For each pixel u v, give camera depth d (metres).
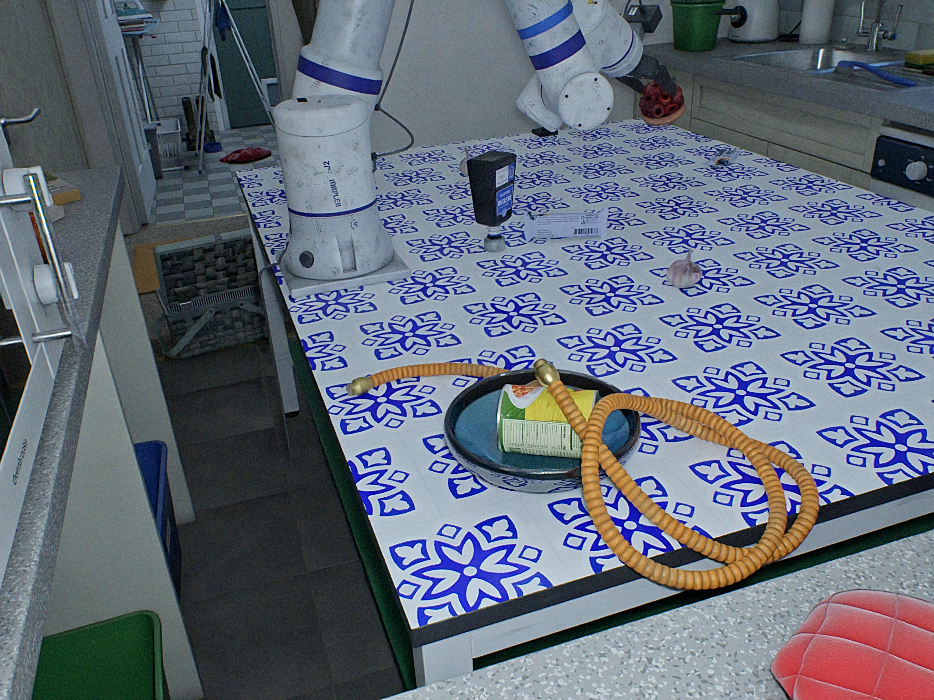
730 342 1.148
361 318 1.284
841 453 0.899
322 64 1.423
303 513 2.053
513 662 0.480
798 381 1.043
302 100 1.367
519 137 2.347
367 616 1.730
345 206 1.361
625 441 0.874
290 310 1.326
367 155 1.366
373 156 1.385
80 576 1.363
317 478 2.184
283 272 1.440
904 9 2.450
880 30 2.424
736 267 1.393
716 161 1.956
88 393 1.233
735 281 1.339
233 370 2.764
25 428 0.663
